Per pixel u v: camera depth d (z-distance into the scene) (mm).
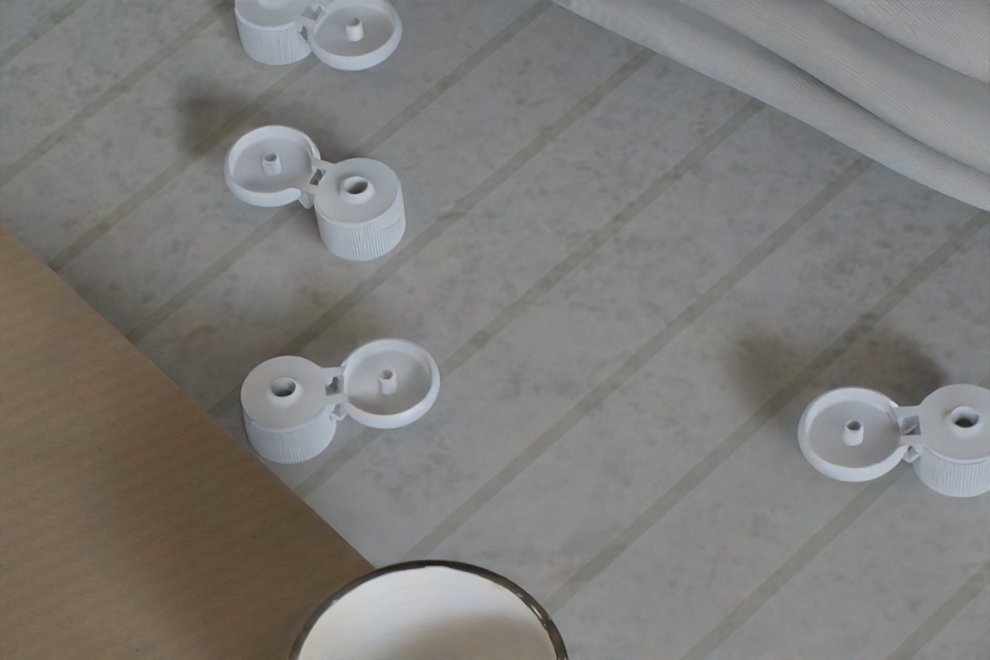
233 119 1118
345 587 840
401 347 1018
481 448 1013
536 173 1080
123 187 1107
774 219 1051
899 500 975
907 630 946
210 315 1065
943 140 919
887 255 1034
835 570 963
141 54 1145
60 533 928
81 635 895
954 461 956
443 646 871
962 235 1034
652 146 1079
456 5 1134
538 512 994
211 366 1051
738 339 1023
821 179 1058
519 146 1089
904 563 961
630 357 1025
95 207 1103
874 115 964
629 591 971
